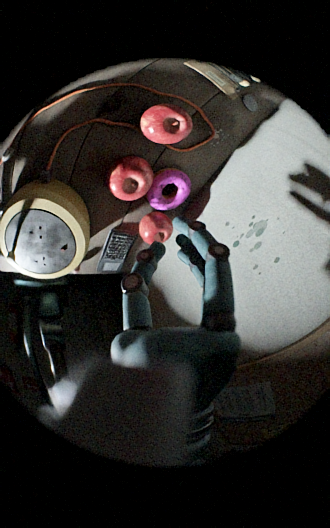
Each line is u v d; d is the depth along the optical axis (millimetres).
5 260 176
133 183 198
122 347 67
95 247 351
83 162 161
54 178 151
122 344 68
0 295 541
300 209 147
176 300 394
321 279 117
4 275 685
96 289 1474
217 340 55
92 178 199
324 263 113
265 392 136
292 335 148
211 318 68
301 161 109
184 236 144
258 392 150
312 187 110
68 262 251
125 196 203
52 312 433
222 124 164
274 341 176
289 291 171
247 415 131
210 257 93
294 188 147
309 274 140
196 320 335
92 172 188
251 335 219
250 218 236
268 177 188
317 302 118
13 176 73
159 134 131
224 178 274
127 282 126
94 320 1272
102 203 257
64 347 376
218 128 175
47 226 161
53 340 332
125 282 126
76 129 97
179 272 389
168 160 230
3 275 670
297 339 136
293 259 168
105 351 1115
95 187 218
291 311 161
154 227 297
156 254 151
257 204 220
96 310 1337
